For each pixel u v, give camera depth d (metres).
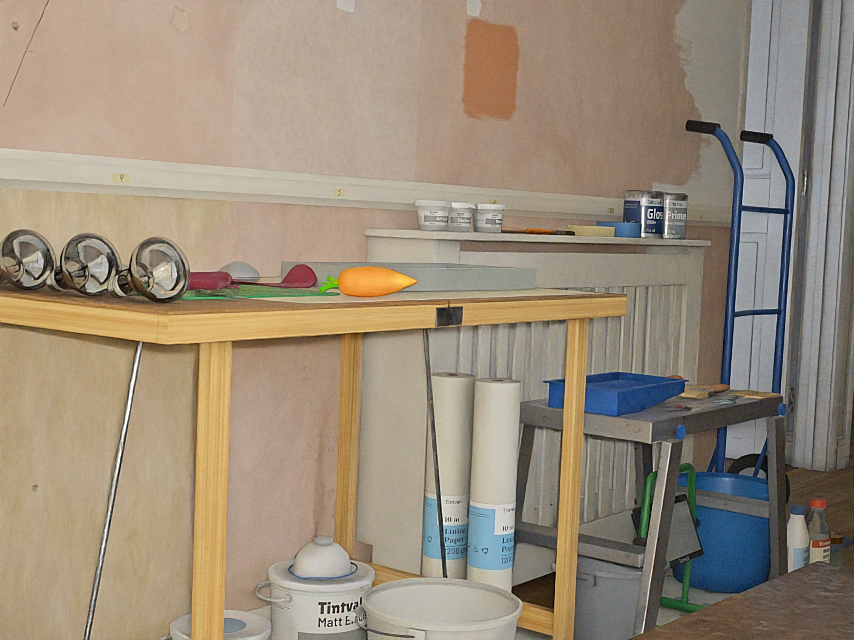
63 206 1.969
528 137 2.963
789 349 4.703
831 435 4.671
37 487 1.973
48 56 1.928
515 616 2.026
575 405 2.095
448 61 2.703
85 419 2.033
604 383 2.557
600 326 2.960
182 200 2.156
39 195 1.934
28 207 1.920
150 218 2.105
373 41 2.509
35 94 1.915
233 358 2.277
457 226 2.613
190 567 2.235
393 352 2.503
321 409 2.472
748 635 1.292
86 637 1.662
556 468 2.869
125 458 2.102
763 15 4.700
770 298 4.719
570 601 2.131
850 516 3.937
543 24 2.976
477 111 2.798
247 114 2.258
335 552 2.243
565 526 2.113
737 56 3.805
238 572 2.328
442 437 2.360
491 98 2.836
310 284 1.931
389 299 1.738
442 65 2.687
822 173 4.637
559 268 2.795
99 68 2.002
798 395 4.731
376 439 2.537
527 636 2.644
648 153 3.421
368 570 2.284
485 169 2.838
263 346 2.334
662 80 3.451
